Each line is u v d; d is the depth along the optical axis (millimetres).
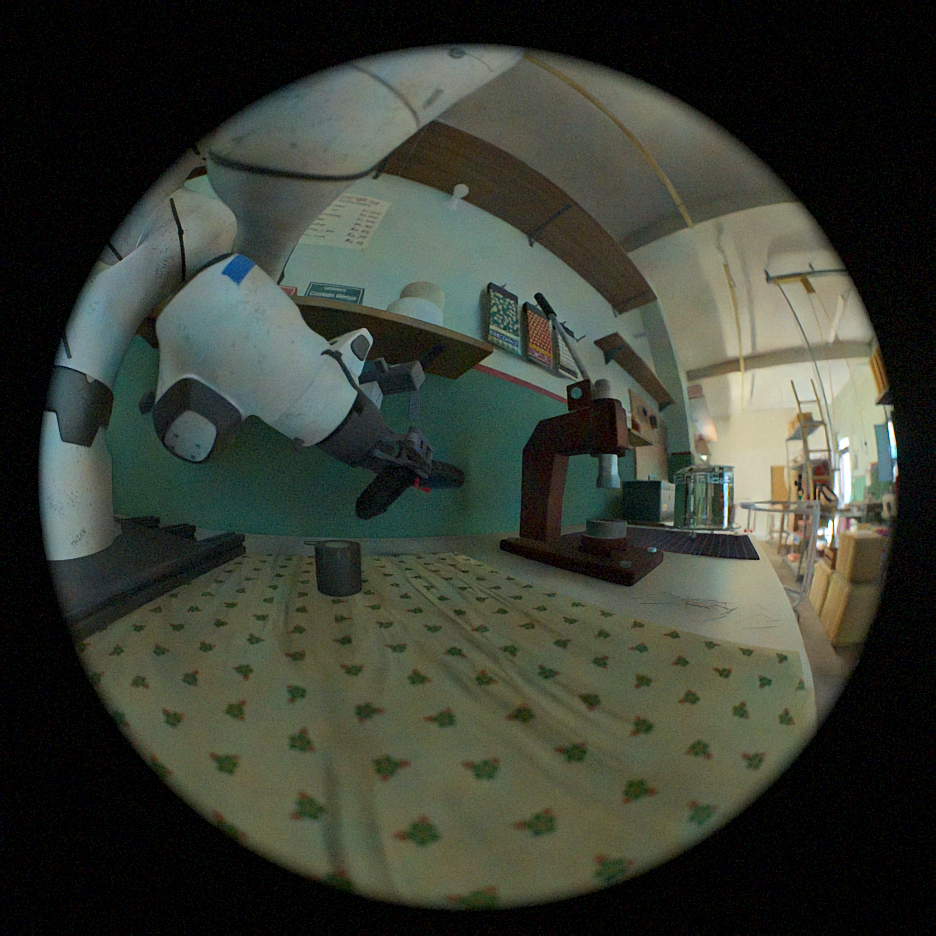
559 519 450
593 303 1116
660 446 1495
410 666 120
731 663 64
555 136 414
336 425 186
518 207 680
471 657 135
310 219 78
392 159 385
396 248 523
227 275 61
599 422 340
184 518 273
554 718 77
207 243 64
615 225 1090
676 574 252
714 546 342
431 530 576
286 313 112
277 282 141
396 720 75
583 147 446
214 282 56
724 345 1964
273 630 119
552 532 439
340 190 59
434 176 511
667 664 94
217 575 161
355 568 219
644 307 1651
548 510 434
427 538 548
